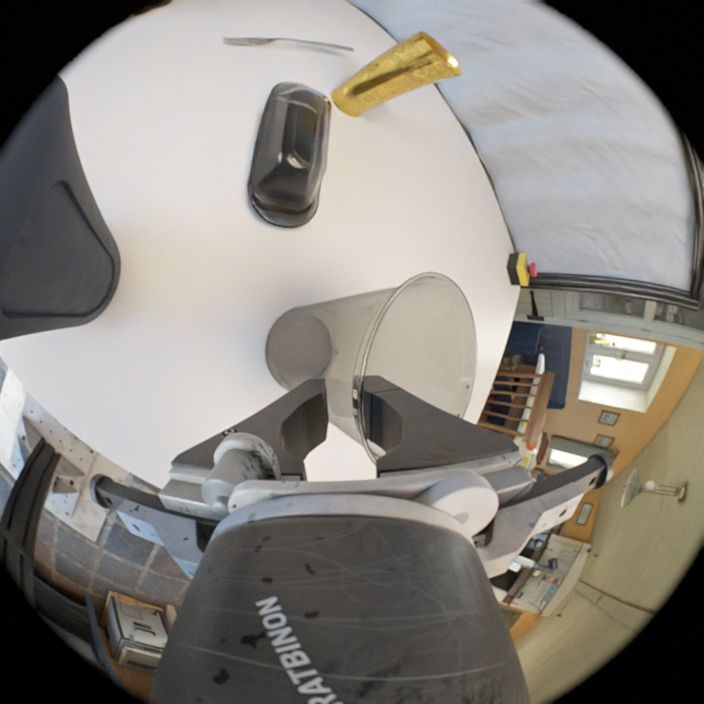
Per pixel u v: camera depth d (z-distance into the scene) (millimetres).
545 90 204
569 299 899
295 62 174
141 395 164
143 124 110
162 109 114
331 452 297
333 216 256
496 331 589
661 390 977
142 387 164
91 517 290
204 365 198
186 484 58
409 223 333
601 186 309
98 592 417
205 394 200
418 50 114
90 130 71
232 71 137
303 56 176
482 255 498
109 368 144
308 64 185
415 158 329
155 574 712
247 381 224
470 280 466
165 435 179
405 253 334
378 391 115
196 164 158
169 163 142
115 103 74
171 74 96
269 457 57
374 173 282
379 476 63
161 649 340
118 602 449
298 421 104
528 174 455
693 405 518
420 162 338
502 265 590
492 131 414
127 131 102
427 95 340
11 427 158
